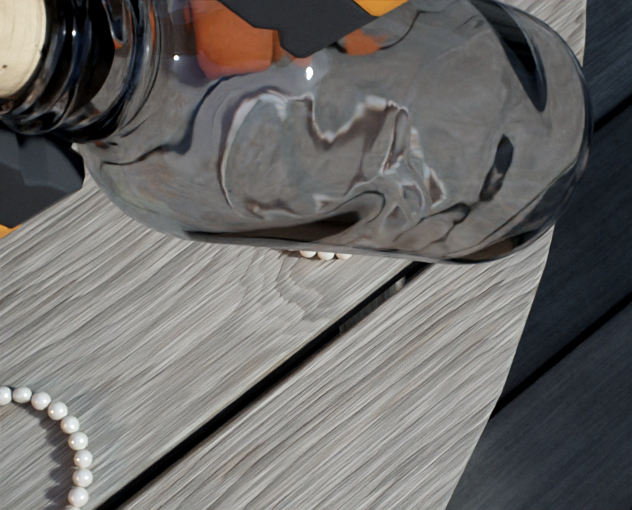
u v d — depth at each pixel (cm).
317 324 50.3
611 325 127.1
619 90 133.8
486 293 51.1
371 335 50.3
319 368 49.8
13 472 48.0
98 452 48.4
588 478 123.0
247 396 51.0
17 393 48.1
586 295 127.7
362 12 14.0
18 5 13.6
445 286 51.1
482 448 123.0
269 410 49.3
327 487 48.7
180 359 49.6
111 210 50.9
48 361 49.2
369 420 49.4
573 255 128.8
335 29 14.2
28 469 48.1
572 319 127.0
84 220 50.8
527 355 125.7
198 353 49.7
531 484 122.5
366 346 50.2
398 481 48.9
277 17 13.8
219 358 49.7
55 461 48.2
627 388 125.6
